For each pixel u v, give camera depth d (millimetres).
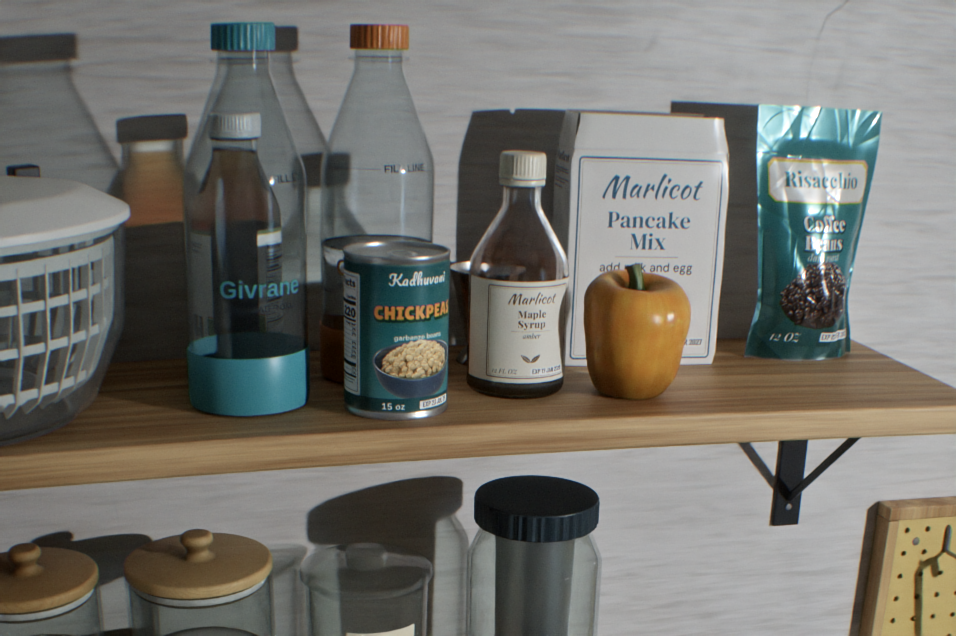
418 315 875
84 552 1095
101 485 1076
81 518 1083
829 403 995
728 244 1155
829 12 1089
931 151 1174
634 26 1048
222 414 897
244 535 1133
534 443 918
